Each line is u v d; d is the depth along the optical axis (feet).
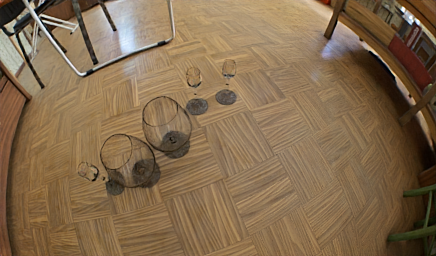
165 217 1.109
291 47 2.228
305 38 2.471
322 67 2.000
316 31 2.762
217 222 1.089
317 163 1.276
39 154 1.352
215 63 1.952
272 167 1.288
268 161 1.316
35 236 0.811
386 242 0.660
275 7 3.424
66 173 1.254
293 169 1.267
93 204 1.125
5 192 0.873
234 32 2.407
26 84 2.345
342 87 1.795
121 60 2.120
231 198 1.179
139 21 2.930
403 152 1.185
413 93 0.999
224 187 1.224
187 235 1.040
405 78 1.101
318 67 1.990
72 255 0.829
